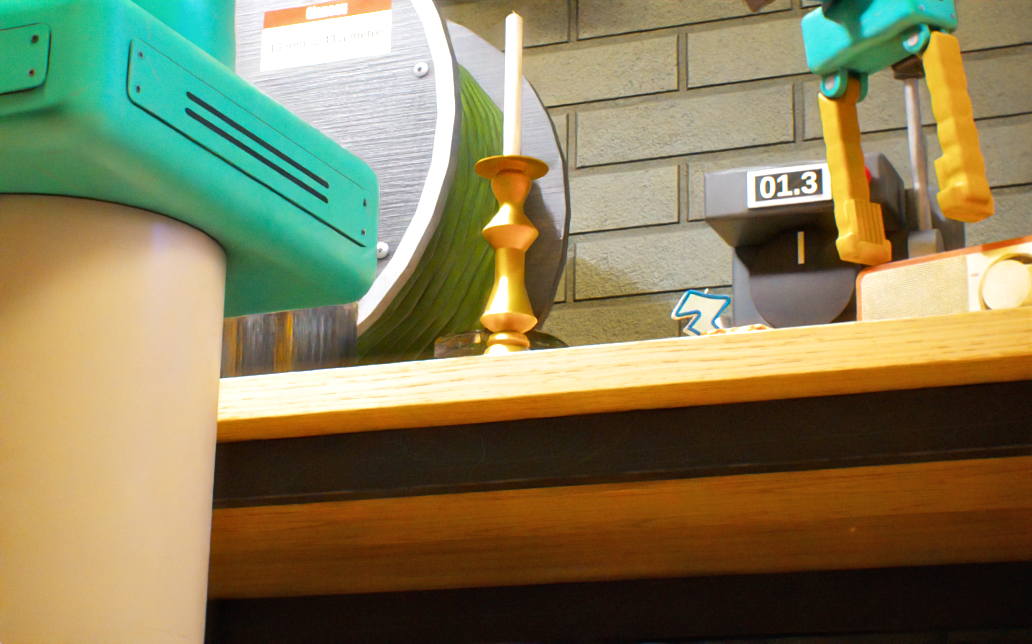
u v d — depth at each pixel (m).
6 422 1.063
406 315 1.848
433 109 1.781
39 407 1.067
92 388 1.077
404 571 2.024
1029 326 1.352
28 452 1.060
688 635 1.990
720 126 2.209
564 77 2.293
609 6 2.297
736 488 1.686
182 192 1.101
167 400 1.100
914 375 1.391
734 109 2.208
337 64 1.829
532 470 1.502
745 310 1.783
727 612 1.982
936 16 1.563
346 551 1.949
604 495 1.721
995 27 2.128
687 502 1.734
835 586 1.951
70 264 1.091
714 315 1.581
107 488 1.067
